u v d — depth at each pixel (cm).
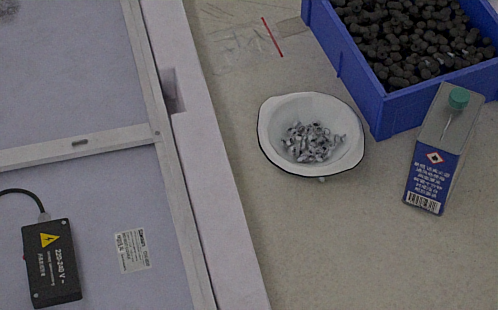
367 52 168.7
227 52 178.7
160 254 152.8
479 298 154.0
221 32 183.1
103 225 155.6
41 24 178.1
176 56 168.1
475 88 169.5
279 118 169.2
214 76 177.4
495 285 155.3
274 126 168.3
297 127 169.4
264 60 179.6
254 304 143.0
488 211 162.6
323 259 157.4
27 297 148.7
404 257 157.8
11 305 148.0
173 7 174.2
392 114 164.3
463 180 165.9
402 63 169.1
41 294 146.2
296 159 165.6
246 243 148.5
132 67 173.0
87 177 160.4
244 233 149.4
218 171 155.5
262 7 186.6
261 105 168.8
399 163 167.6
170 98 172.7
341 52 171.8
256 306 142.9
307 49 181.1
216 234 149.3
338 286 154.8
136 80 171.4
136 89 170.3
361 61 164.6
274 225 160.7
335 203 163.1
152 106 167.3
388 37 170.7
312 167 161.8
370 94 164.3
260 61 179.4
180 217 155.4
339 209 162.5
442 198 158.0
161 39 170.2
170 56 168.1
